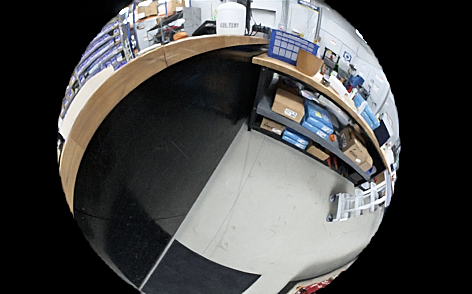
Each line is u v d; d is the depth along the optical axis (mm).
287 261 447
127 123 148
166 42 223
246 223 720
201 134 472
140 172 221
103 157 105
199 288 257
